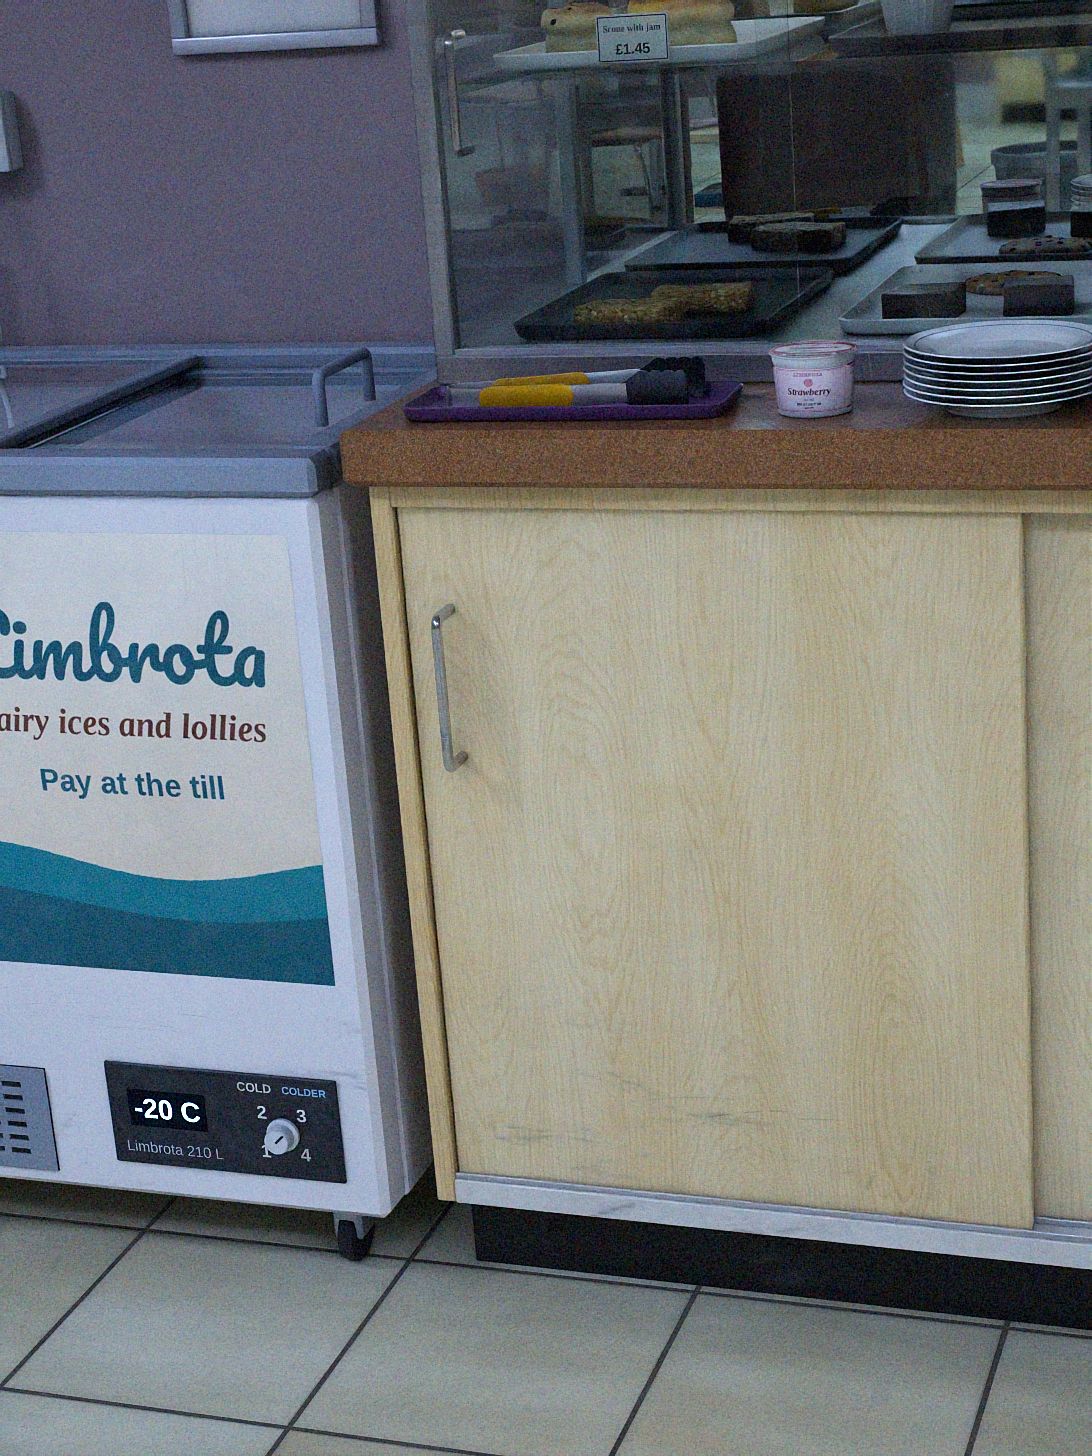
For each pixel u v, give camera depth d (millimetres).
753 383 2298
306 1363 2426
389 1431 2310
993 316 2347
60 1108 2582
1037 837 2212
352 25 2769
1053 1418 2254
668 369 2240
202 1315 2522
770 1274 2474
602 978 2368
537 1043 2414
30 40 2906
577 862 2337
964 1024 2264
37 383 2897
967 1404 2284
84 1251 2659
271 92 2832
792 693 2214
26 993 2549
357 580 2364
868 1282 2441
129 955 2492
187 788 2408
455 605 2292
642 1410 2312
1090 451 2024
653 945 2339
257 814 2392
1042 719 2176
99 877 2474
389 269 2855
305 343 2825
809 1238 2377
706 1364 2374
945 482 2070
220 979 2467
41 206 2970
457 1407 2338
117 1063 2536
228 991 2469
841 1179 2355
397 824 2478
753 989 2321
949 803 2200
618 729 2280
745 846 2277
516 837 2349
